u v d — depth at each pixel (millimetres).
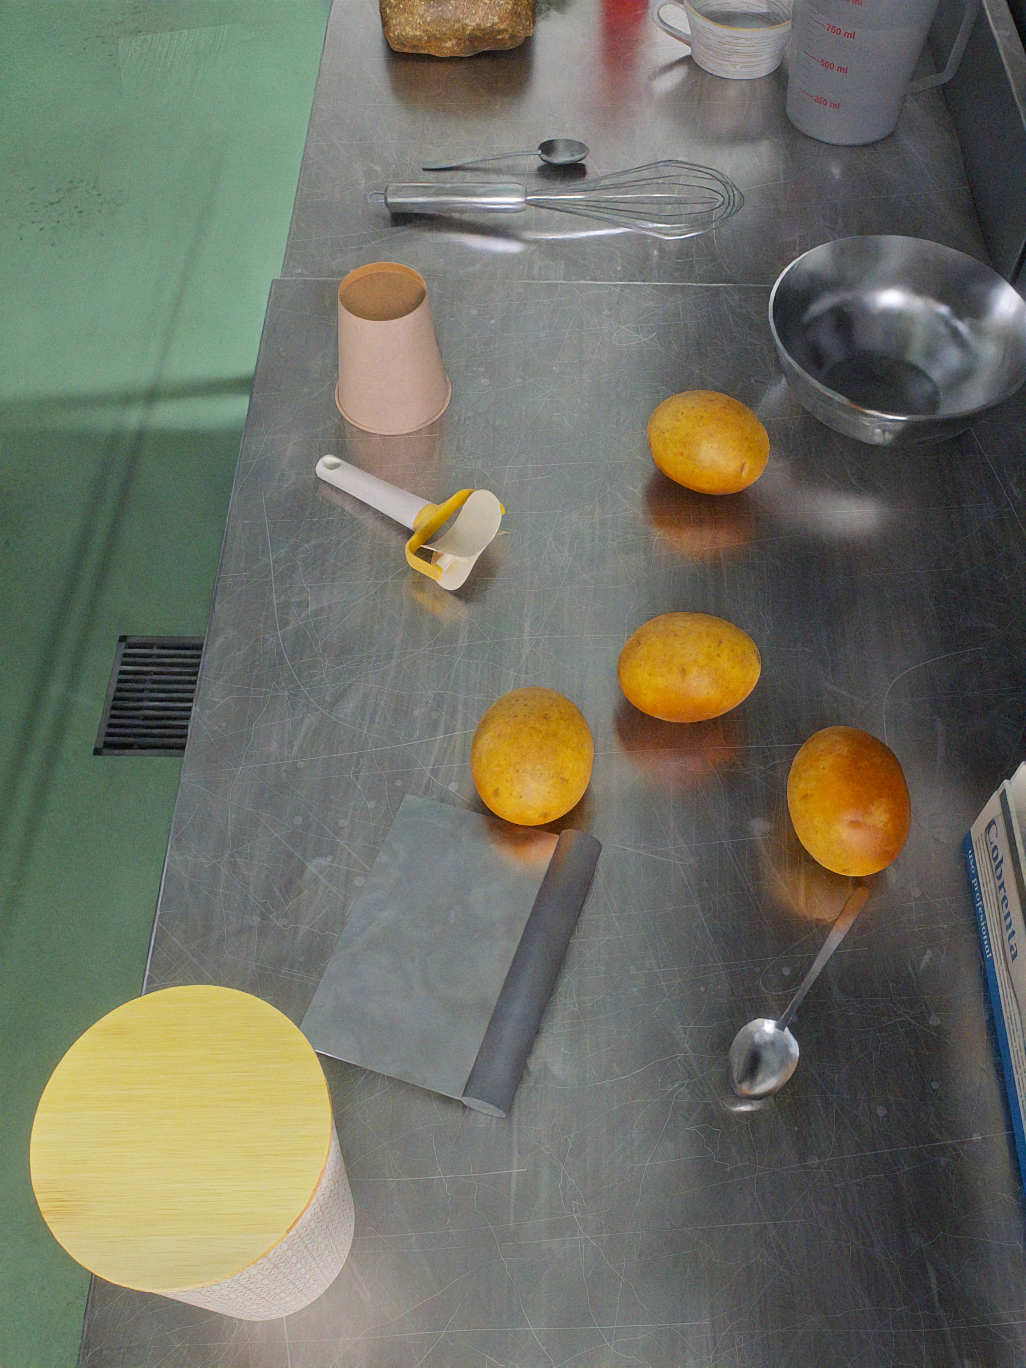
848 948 677
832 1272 592
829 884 697
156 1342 576
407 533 826
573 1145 623
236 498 842
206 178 2445
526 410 885
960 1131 627
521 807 675
